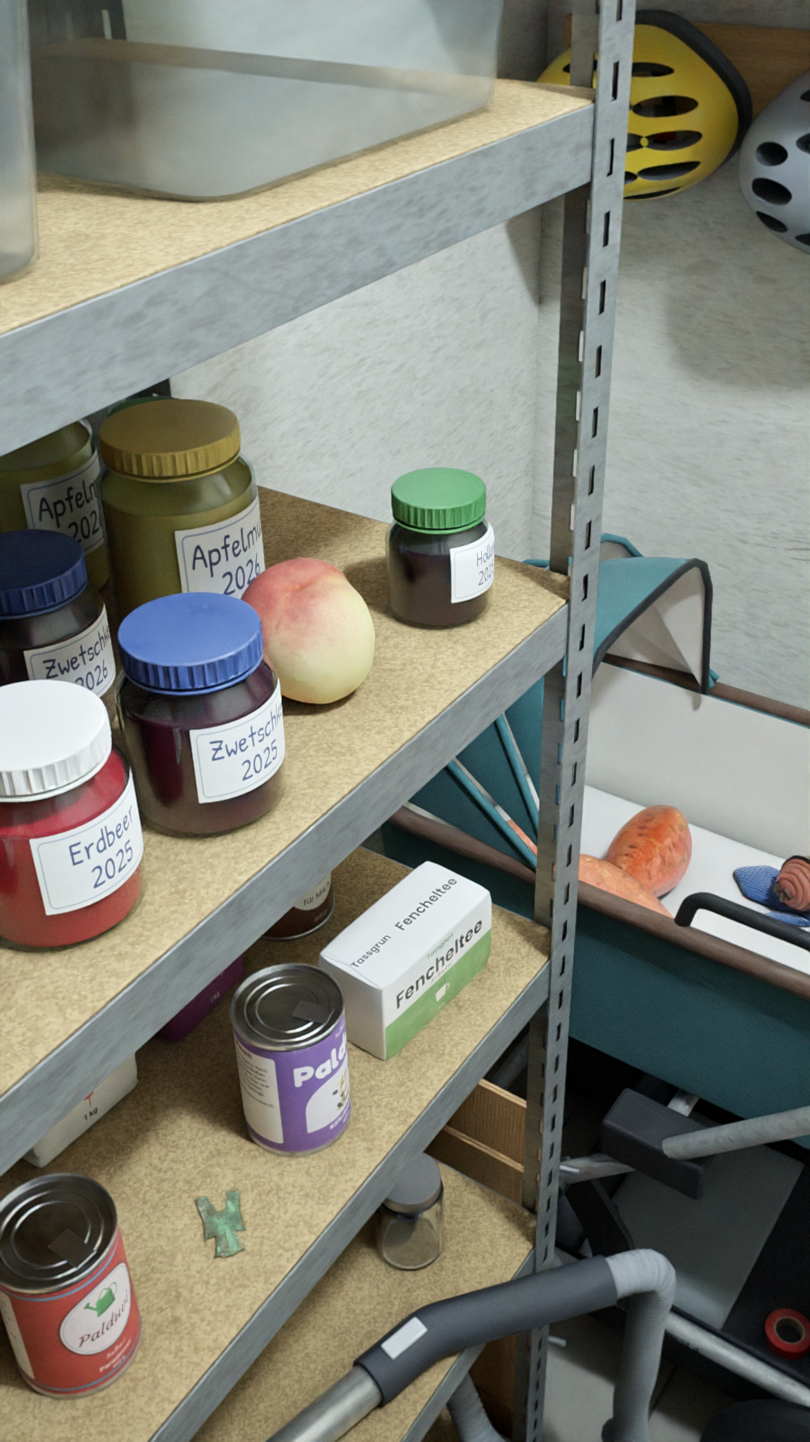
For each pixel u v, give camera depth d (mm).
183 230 543
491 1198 1335
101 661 762
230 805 697
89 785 630
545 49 1457
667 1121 1352
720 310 1490
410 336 1414
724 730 1577
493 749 1314
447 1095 986
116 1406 794
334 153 642
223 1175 921
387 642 859
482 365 1551
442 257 1417
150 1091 981
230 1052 1009
